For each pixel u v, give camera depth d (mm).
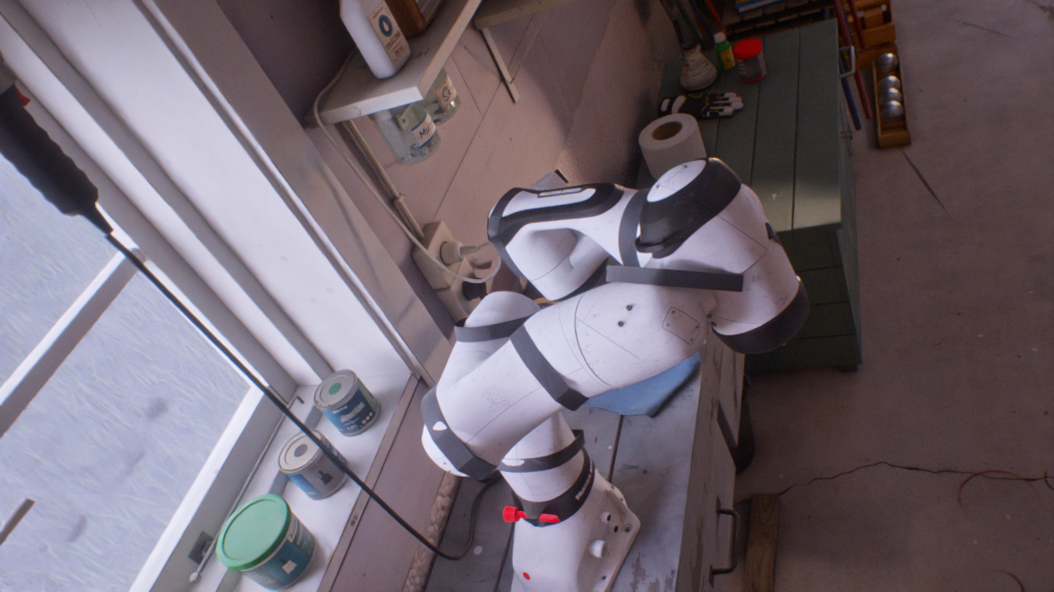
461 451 873
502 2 1553
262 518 1025
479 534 1241
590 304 811
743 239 768
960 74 2769
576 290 1157
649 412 1254
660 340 763
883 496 1823
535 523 1065
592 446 1273
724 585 1308
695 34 2602
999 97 2607
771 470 1984
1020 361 1922
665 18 2911
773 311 797
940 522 1732
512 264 1165
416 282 1287
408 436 1225
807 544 1816
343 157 1097
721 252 768
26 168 629
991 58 2762
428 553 1244
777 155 1968
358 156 1185
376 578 1123
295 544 1018
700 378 1281
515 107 1687
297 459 1099
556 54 1925
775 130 2044
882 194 2510
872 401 2007
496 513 1256
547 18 1896
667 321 758
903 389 1995
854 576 1724
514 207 1110
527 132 1728
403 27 1102
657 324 759
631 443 1246
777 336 807
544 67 1849
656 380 1307
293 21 1088
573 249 1145
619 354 786
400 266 1252
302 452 1104
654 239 782
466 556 1221
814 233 1768
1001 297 2069
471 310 1368
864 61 2999
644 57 2618
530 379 857
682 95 2352
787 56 2269
